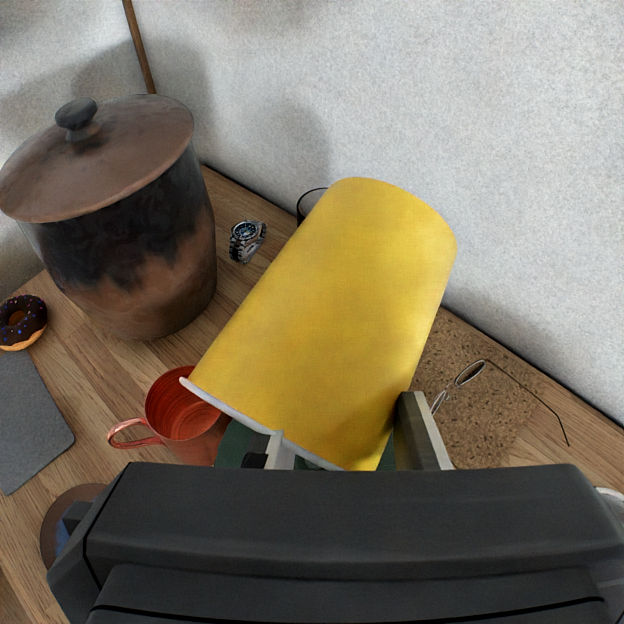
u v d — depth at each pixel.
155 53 0.709
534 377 0.527
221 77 0.630
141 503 0.075
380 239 0.142
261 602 0.059
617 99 0.283
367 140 0.516
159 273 0.493
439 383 0.533
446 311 0.601
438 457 0.104
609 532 0.062
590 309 0.431
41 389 0.561
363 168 0.554
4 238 0.737
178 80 0.718
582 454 0.467
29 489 0.481
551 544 0.062
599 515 0.065
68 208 0.383
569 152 0.345
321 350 0.129
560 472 0.077
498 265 0.494
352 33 0.423
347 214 0.148
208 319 0.617
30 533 0.449
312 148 0.598
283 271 0.146
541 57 0.307
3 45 0.545
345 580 0.062
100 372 0.576
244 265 0.673
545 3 0.273
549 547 0.061
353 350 0.131
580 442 0.476
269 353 0.130
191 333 0.605
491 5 0.306
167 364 0.578
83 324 0.627
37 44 0.587
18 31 0.550
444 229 0.152
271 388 0.125
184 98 0.744
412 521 0.070
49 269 0.474
